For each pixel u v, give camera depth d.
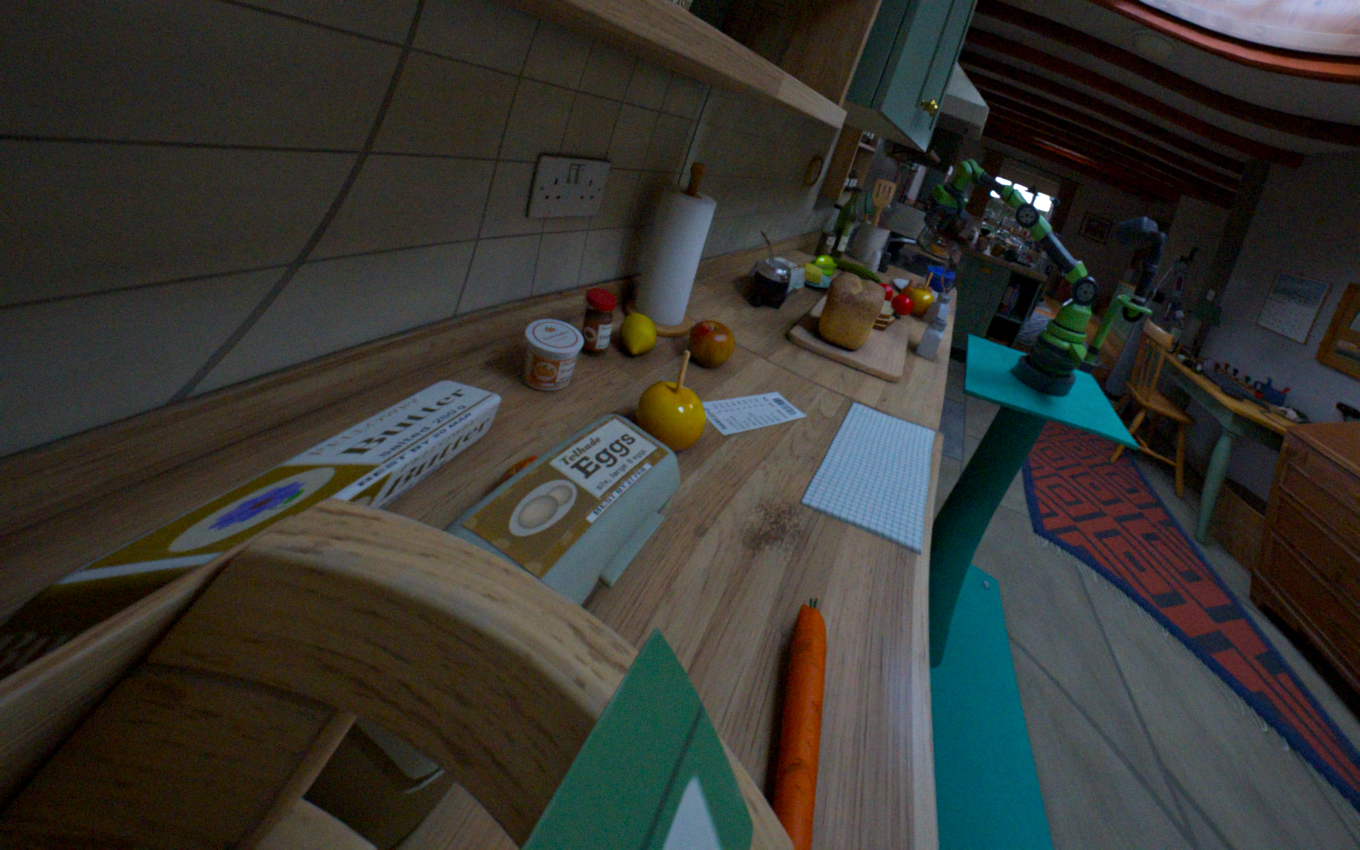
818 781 0.280
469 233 0.427
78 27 0.272
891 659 0.330
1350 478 1.698
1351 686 1.686
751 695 0.290
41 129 0.277
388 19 0.323
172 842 0.184
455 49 0.360
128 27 0.277
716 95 0.871
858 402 0.753
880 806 0.285
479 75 0.386
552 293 0.580
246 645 0.188
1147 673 1.386
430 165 0.373
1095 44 2.557
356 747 0.242
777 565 0.358
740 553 0.357
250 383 0.356
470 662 0.173
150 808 0.187
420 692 0.176
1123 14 1.909
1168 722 1.320
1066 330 1.086
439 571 0.183
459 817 0.252
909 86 0.979
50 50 0.271
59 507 0.339
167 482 0.350
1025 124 5.860
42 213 0.287
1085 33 2.573
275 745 0.182
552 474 0.299
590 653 0.171
